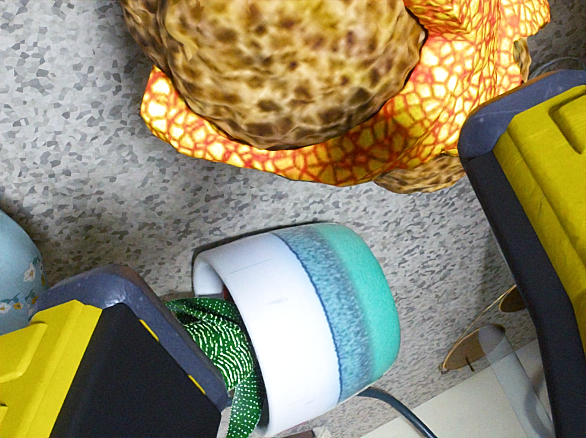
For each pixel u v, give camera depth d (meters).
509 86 0.140
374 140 0.116
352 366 0.308
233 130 0.115
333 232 0.326
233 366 0.308
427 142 0.122
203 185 0.309
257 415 0.325
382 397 0.519
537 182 0.057
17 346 0.075
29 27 0.224
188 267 0.347
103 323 0.075
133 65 0.250
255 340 0.288
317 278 0.304
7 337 0.078
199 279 0.344
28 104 0.245
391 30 0.105
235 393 0.323
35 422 0.066
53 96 0.247
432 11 0.105
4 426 0.067
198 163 0.298
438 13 0.105
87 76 0.246
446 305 0.477
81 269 0.320
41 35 0.227
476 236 0.425
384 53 0.108
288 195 0.335
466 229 0.415
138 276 0.081
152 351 0.078
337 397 0.314
